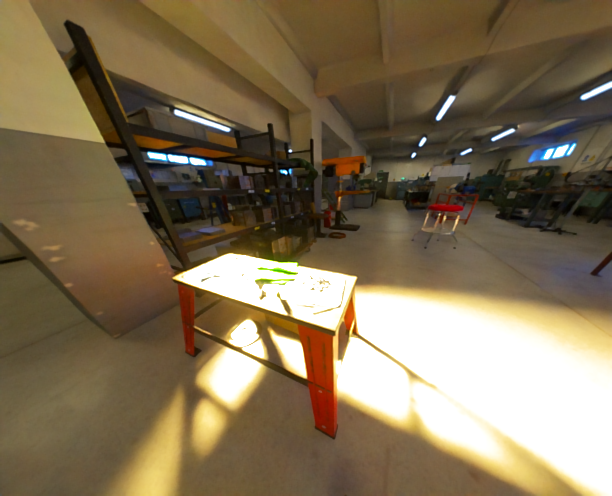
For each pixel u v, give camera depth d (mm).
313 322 480
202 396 718
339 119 3679
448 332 999
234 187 1652
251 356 671
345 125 4120
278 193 2109
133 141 886
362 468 525
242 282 689
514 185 5744
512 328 1015
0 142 616
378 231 3255
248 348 929
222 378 785
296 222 2754
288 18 1648
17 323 1152
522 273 1626
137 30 1183
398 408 664
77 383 779
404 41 1913
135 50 1191
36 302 1371
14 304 1352
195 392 733
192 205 4615
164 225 1092
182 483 506
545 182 5399
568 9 1500
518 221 3800
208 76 1642
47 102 683
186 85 1496
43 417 663
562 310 1147
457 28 1755
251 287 652
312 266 1877
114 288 959
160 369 831
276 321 1061
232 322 1114
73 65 779
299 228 2476
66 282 805
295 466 532
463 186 3466
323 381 537
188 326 826
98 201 849
